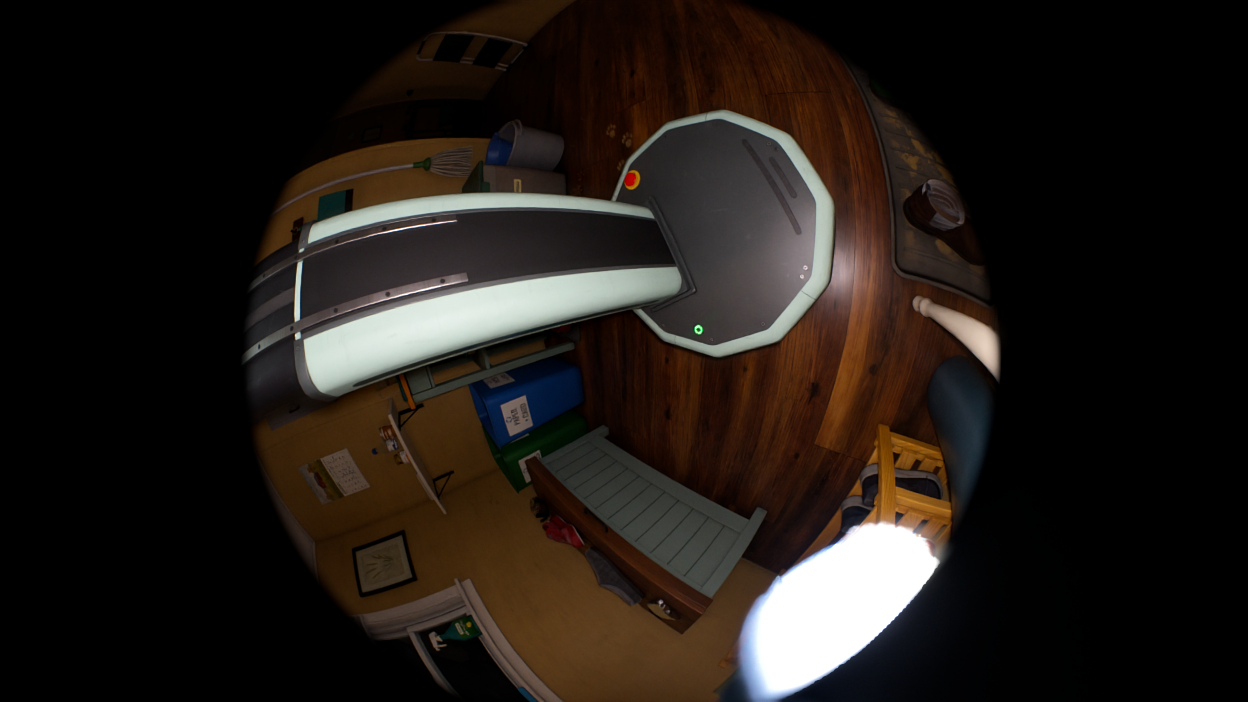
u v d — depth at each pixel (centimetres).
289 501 37.8
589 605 72.6
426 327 20.6
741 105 42.6
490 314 25.2
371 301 16.6
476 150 94.3
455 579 71.9
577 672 42.6
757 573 77.4
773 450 68.8
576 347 132.2
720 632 55.3
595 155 84.5
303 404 52.7
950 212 13.4
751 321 42.2
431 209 21.8
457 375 122.3
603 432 129.5
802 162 26.2
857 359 45.6
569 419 144.7
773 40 22.2
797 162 26.7
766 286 38.3
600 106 73.2
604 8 41.4
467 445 133.1
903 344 35.4
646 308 59.3
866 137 24.6
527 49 86.0
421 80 79.1
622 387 114.1
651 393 101.9
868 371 43.8
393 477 99.5
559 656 48.9
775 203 32.2
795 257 33.1
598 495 91.2
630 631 61.1
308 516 48.6
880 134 20.9
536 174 90.7
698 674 38.8
